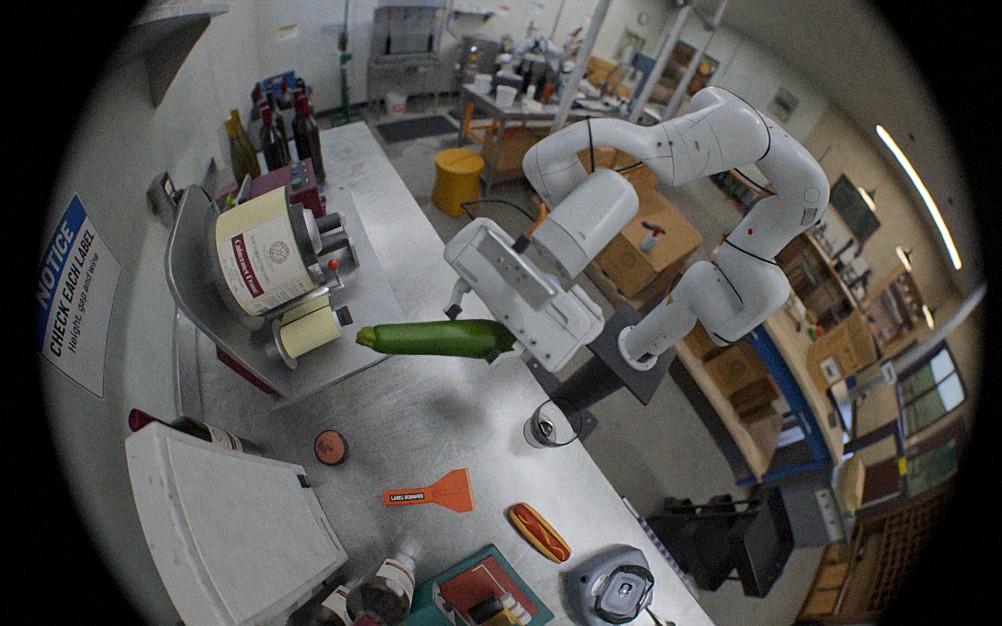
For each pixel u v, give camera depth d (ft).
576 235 0.989
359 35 6.662
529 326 1.053
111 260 0.479
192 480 0.382
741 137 0.734
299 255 0.938
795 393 3.265
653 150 0.920
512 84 5.516
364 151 2.949
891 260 6.212
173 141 1.119
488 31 9.260
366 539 1.192
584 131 0.962
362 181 2.643
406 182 7.244
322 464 1.343
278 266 0.889
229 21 1.640
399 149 8.104
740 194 14.485
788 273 7.947
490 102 5.421
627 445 4.879
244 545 0.440
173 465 0.331
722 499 3.214
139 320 0.746
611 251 6.139
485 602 0.818
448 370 1.867
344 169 2.698
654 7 10.362
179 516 0.257
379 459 1.465
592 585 1.167
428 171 7.712
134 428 0.353
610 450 4.766
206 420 1.159
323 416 1.491
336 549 1.025
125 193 0.554
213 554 0.291
